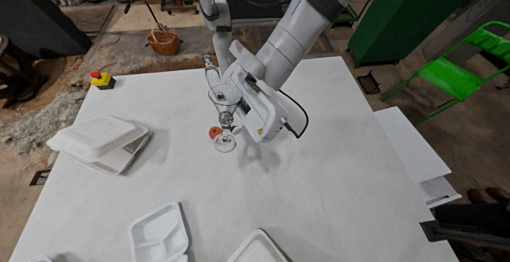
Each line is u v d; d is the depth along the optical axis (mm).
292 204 545
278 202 548
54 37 2079
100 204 544
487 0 1684
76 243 493
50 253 481
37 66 2229
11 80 1869
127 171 597
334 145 648
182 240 496
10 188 1432
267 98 244
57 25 1970
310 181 581
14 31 1945
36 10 1809
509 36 2027
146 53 2300
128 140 557
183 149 638
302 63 876
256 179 584
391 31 1694
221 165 608
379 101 1902
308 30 210
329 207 541
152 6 2913
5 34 1956
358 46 2027
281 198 554
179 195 558
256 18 2728
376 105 1874
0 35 1796
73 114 1736
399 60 2134
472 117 1798
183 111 725
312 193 562
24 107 1897
